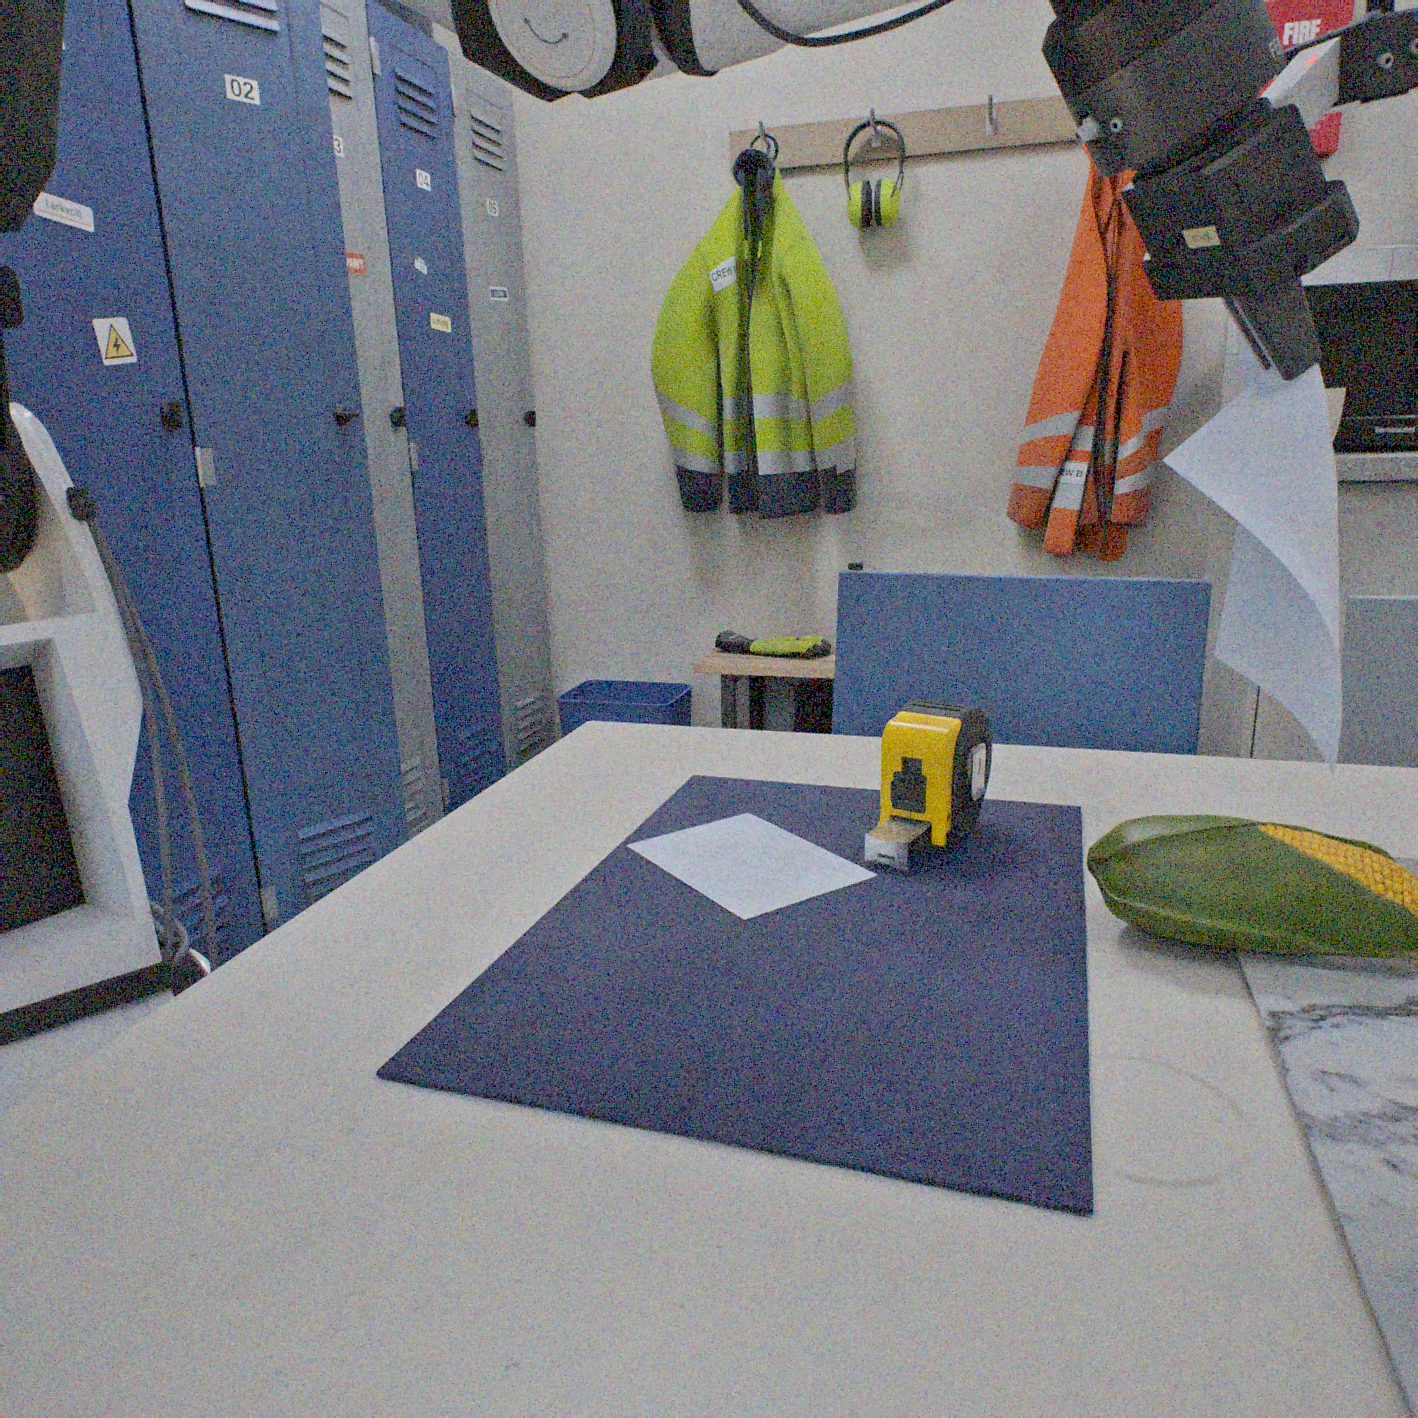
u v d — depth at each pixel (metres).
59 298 1.388
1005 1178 0.344
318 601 1.816
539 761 0.811
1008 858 0.598
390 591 2.144
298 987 0.483
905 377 2.482
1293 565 0.528
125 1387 0.280
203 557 1.650
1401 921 0.445
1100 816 0.668
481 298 2.435
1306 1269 0.309
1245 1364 0.278
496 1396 0.275
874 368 2.497
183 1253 0.326
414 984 0.483
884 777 0.614
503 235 2.520
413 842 0.654
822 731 2.633
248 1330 0.297
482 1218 0.337
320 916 0.555
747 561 2.706
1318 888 0.456
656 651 2.842
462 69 2.305
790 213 2.313
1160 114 0.468
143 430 1.529
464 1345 0.290
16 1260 0.325
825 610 2.680
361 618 1.880
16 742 0.560
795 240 2.290
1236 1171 0.350
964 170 2.337
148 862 1.577
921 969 0.478
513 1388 0.277
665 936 0.516
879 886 0.566
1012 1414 0.266
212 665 1.680
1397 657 0.960
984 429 2.462
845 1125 0.373
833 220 2.440
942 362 2.451
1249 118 0.477
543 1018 0.446
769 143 2.409
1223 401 2.299
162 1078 0.416
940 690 1.196
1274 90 0.505
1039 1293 0.303
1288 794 0.698
